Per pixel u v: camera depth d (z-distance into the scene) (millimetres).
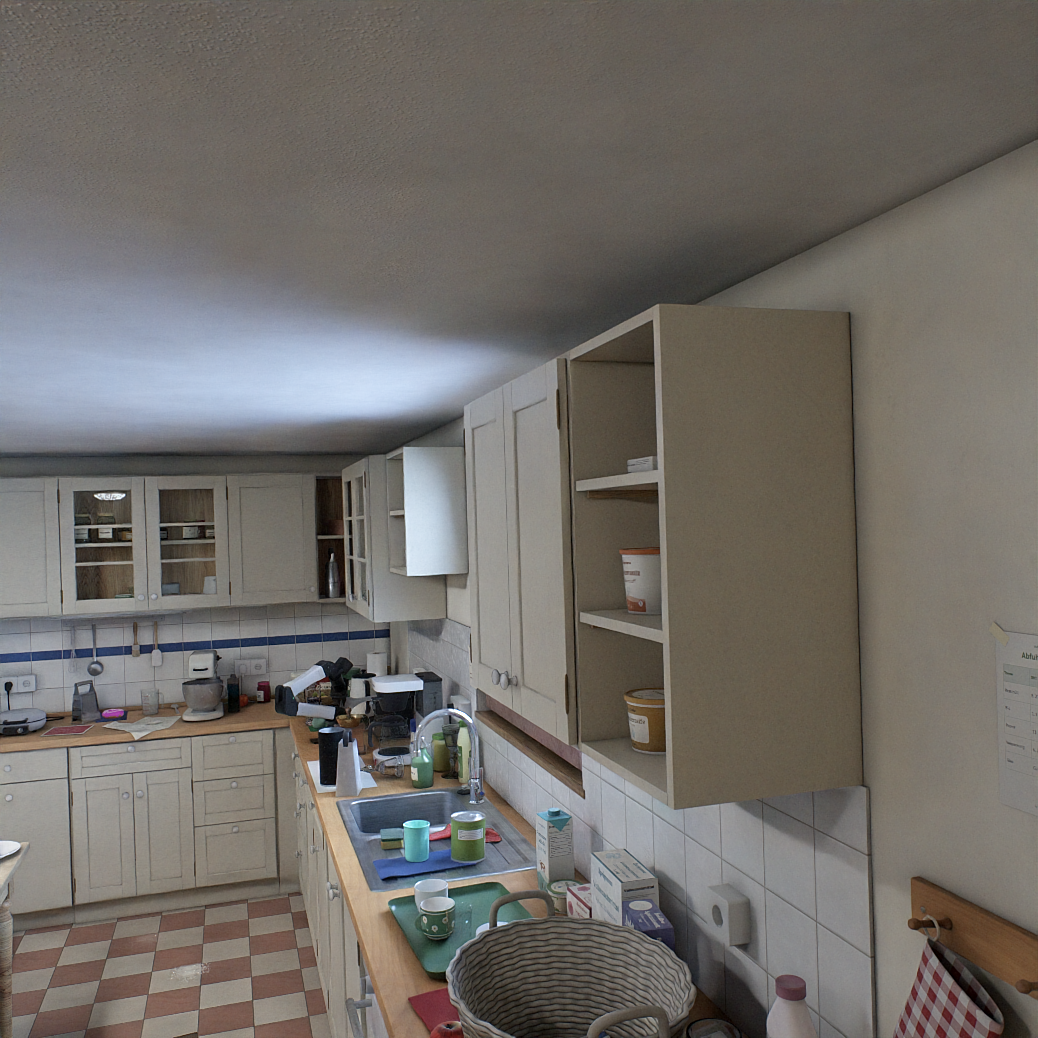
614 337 1427
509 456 1905
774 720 1330
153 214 1211
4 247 1330
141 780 4473
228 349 2131
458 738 3436
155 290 1592
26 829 4324
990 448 1130
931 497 1227
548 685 1735
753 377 1323
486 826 2931
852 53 841
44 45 785
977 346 1144
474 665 2232
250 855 4627
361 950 2167
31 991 3786
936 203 1202
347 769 3296
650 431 1660
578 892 2186
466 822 2605
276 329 1933
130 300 1655
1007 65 873
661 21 777
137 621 5017
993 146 1068
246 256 1410
